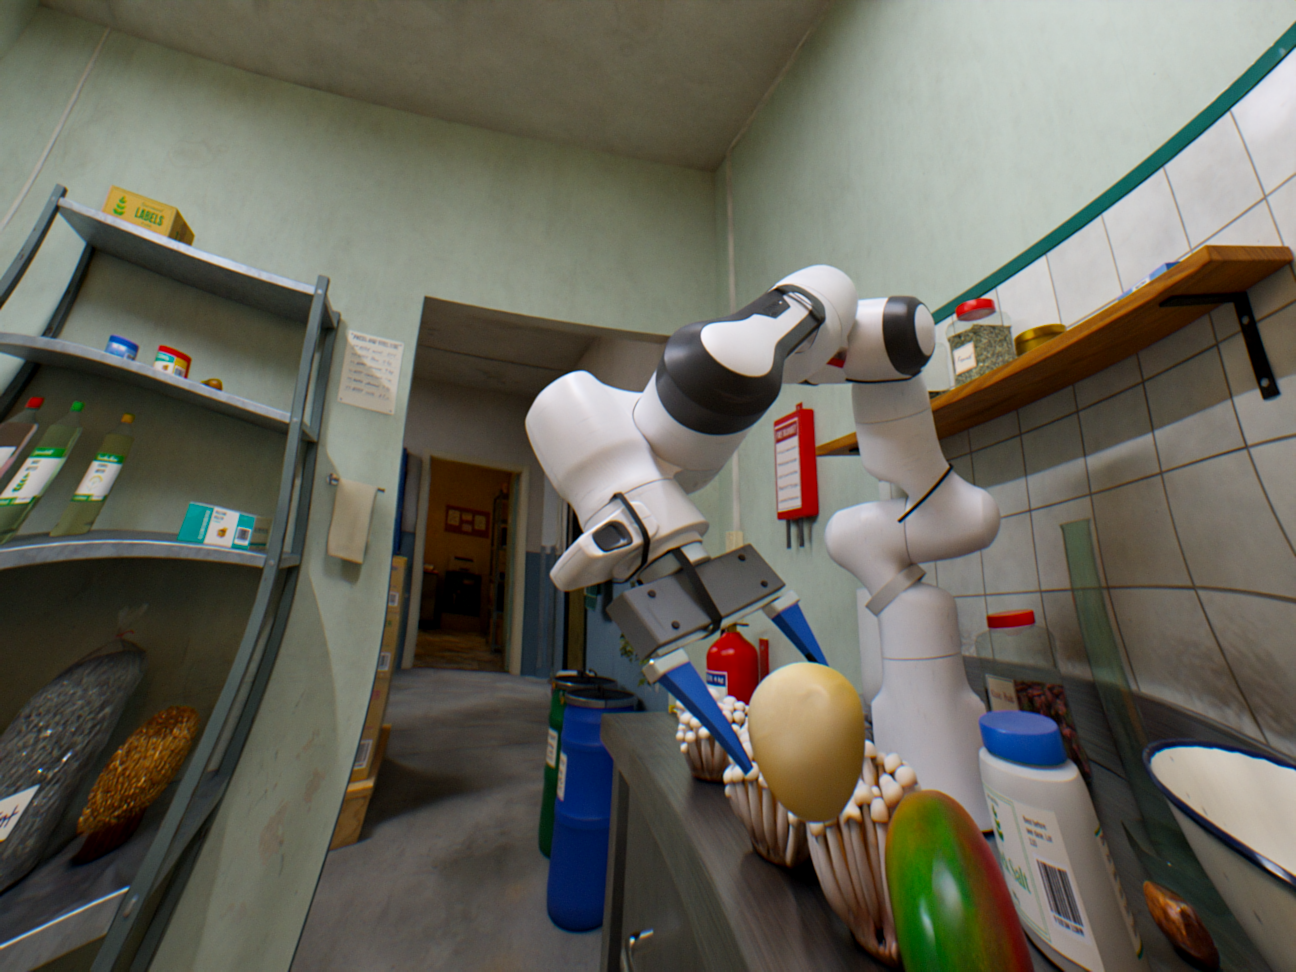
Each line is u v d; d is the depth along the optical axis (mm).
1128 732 686
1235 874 417
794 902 486
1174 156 964
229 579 1511
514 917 1860
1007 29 1474
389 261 2435
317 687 1434
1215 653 638
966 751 614
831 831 475
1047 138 1275
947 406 1025
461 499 8047
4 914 1073
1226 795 508
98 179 2114
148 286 1970
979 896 394
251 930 1247
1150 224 973
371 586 1638
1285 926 399
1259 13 862
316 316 1862
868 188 1881
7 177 1945
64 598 1402
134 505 1537
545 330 4794
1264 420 664
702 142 2993
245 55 2625
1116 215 1050
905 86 1827
